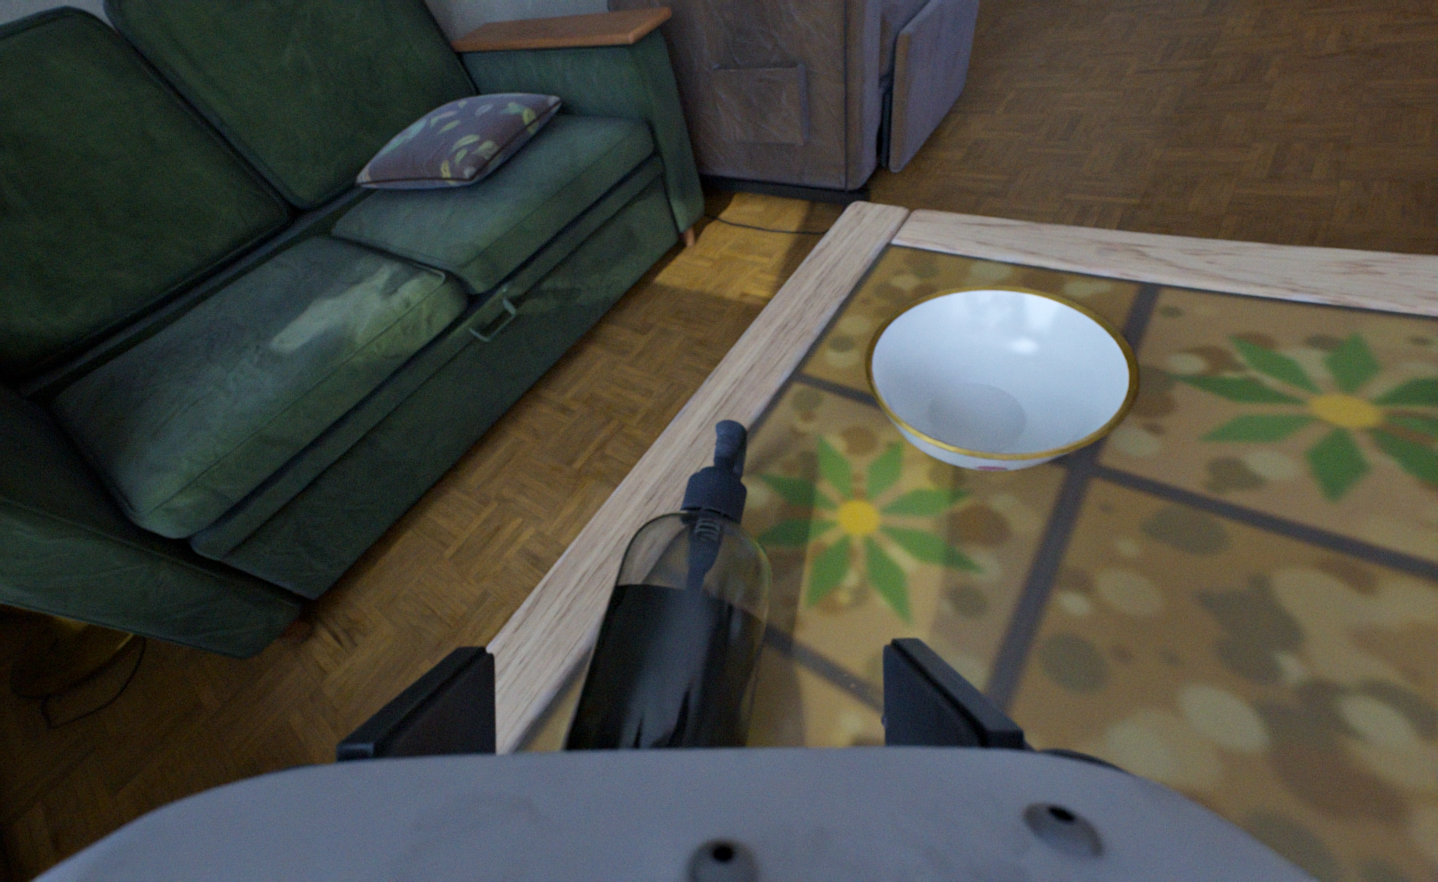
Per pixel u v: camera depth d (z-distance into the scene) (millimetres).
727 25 1311
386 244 1199
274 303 1117
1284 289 305
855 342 358
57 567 756
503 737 254
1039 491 266
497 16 1760
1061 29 1974
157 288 1186
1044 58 1877
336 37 1303
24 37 1010
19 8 1096
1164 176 1362
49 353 1112
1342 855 176
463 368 1153
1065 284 346
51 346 1107
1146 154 1431
